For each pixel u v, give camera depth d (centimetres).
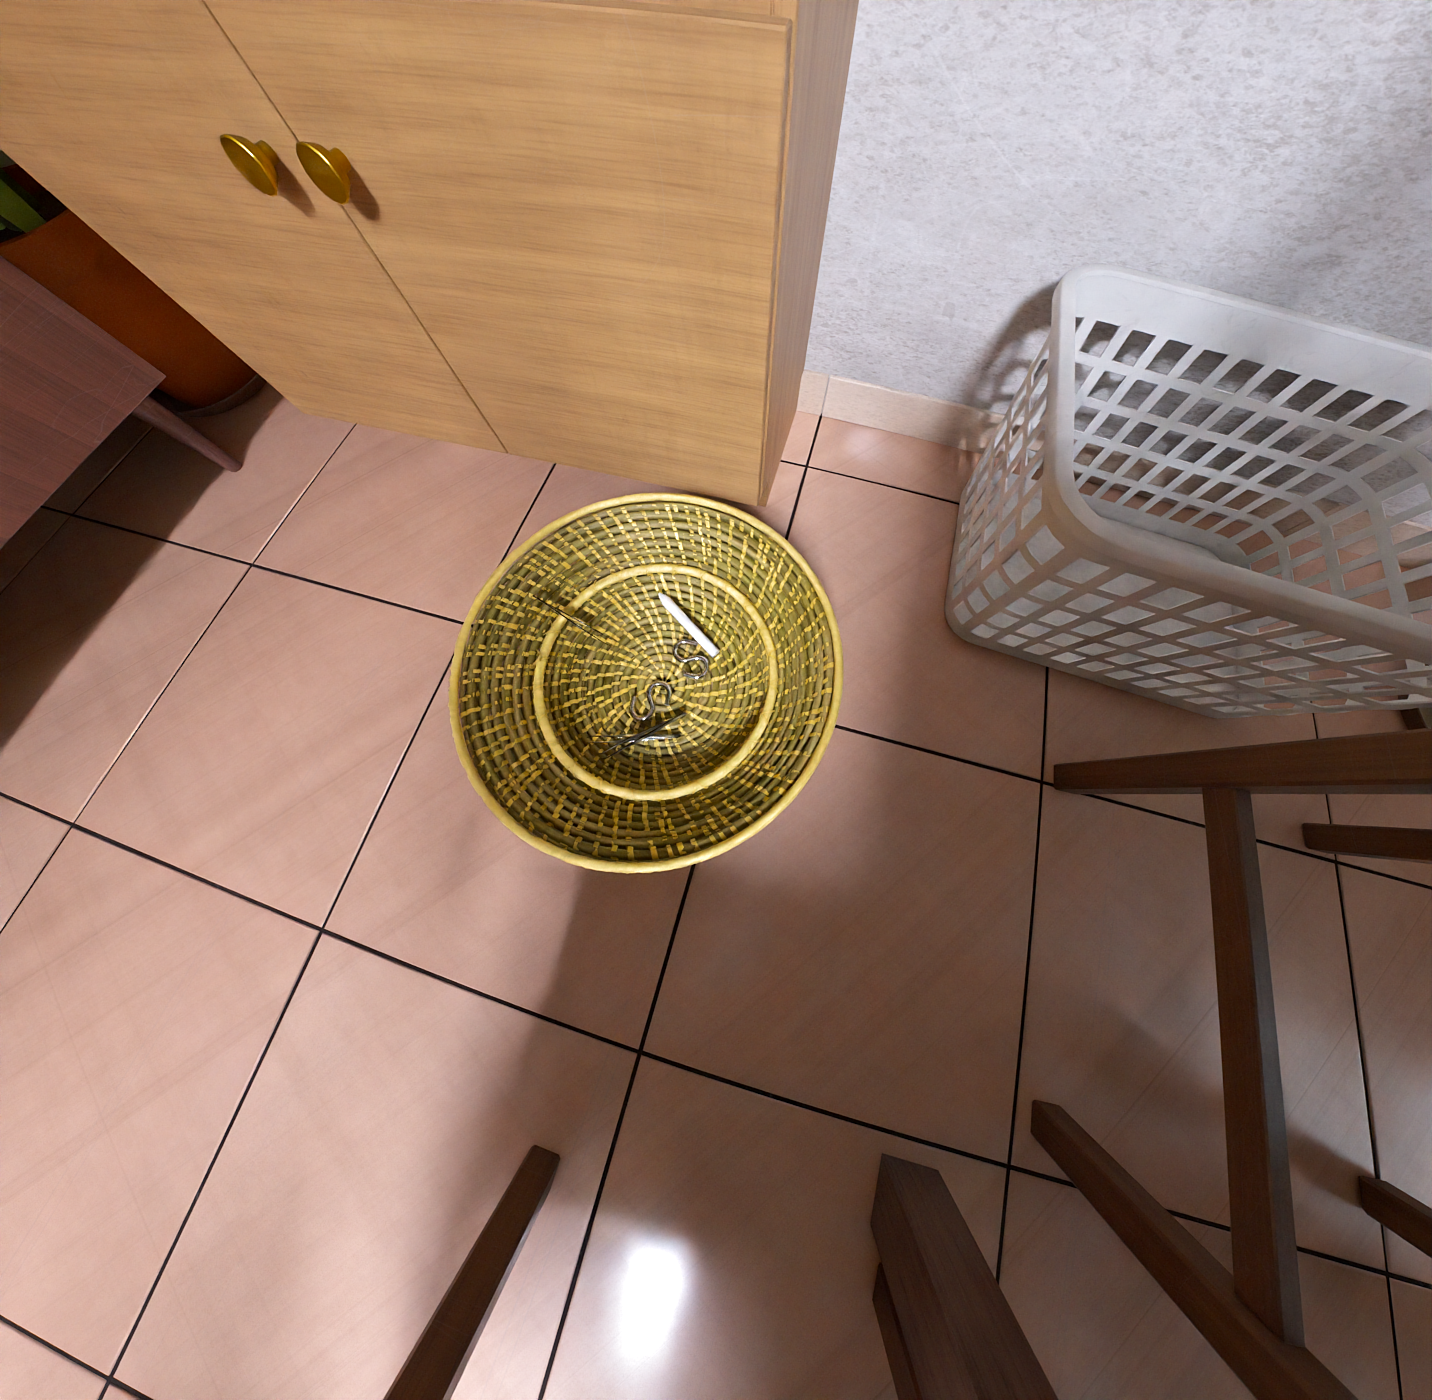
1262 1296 21.2
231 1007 40.6
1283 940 43.0
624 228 26.7
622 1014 41.1
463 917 43.7
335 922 43.3
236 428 65.9
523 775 39.3
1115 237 37.7
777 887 45.0
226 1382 31.8
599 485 61.7
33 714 50.2
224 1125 37.5
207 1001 40.7
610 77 20.2
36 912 43.0
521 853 45.8
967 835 46.6
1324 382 42.6
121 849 45.3
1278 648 33.3
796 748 39.3
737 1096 39.0
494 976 42.0
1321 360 37.4
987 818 47.2
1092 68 29.5
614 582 49.6
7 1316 32.7
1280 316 35.9
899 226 41.8
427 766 48.7
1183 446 48.2
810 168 28.9
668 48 18.9
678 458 47.1
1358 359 36.4
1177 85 29.0
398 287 34.8
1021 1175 36.9
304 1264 34.4
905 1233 30.7
